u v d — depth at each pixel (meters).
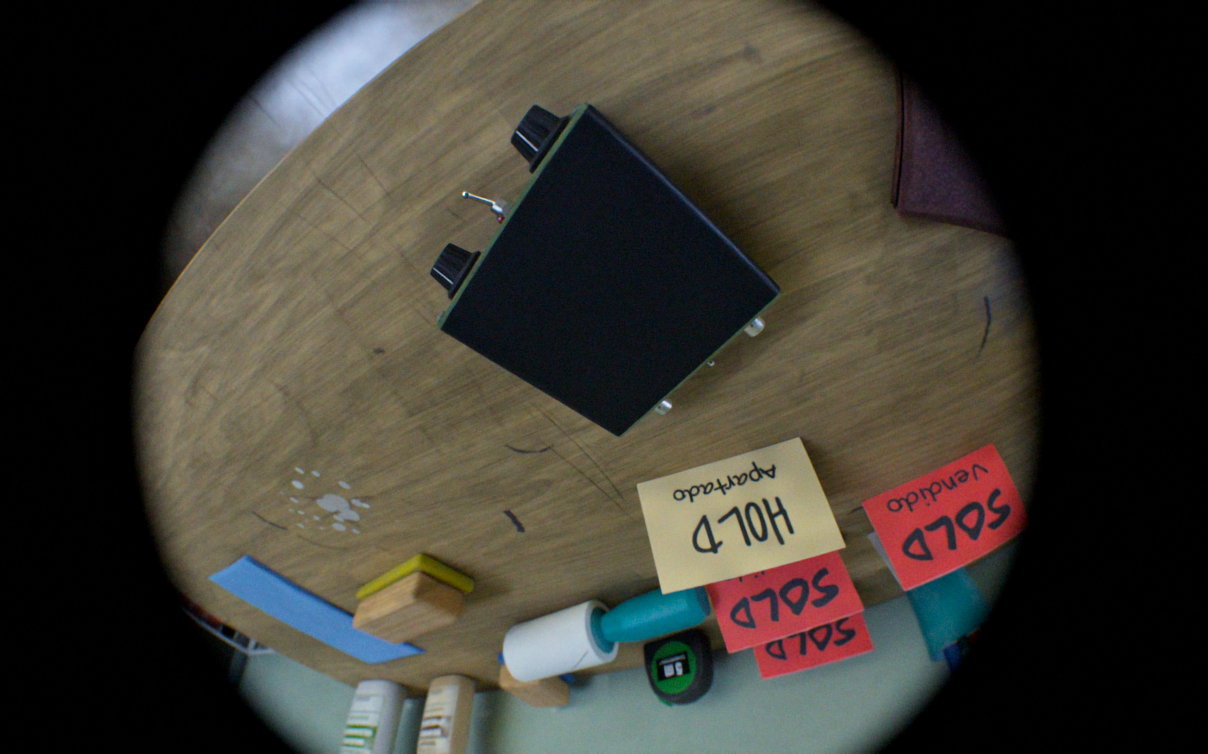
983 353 0.210
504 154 0.153
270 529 0.307
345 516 0.292
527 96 0.140
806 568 0.300
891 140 0.146
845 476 0.273
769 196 0.163
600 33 0.128
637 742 0.431
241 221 0.162
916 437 0.251
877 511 0.283
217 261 0.172
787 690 0.401
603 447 0.251
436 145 0.149
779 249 0.177
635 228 0.133
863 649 0.334
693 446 0.252
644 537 0.311
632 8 0.123
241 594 0.383
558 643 0.345
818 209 0.165
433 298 0.189
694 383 0.222
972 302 0.191
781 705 0.393
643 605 0.329
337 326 0.197
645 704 0.460
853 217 0.167
